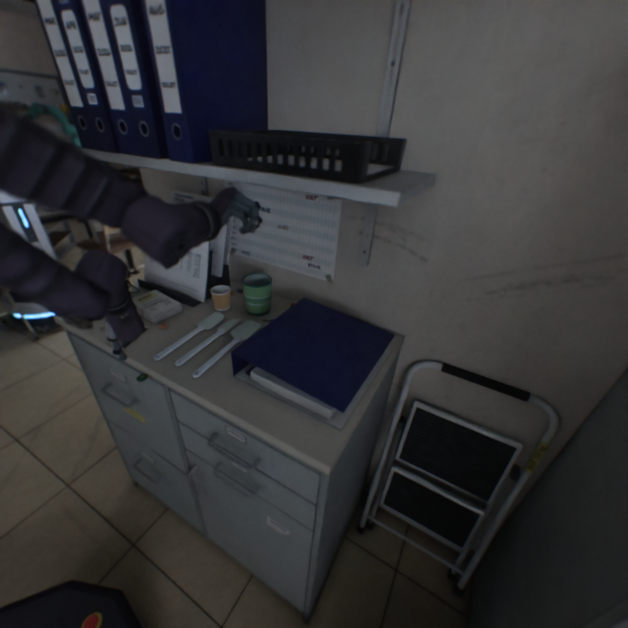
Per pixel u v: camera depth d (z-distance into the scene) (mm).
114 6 608
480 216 720
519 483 921
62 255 3642
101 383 1043
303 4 708
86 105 763
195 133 667
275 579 1048
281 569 977
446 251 791
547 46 558
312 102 790
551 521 788
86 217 387
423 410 997
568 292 701
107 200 398
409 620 1108
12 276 433
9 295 2146
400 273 878
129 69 656
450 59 626
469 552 1240
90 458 1557
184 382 741
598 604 557
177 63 594
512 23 566
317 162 561
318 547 778
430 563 1248
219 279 1091
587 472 709
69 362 2132
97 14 638
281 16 740
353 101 743
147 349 837
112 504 1382
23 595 1131
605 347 715
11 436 1649
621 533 557
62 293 482
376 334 840
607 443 675
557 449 880
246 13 691
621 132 560
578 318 714
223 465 842
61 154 317
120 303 632
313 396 643
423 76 658
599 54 535
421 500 1114
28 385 1944
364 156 520
